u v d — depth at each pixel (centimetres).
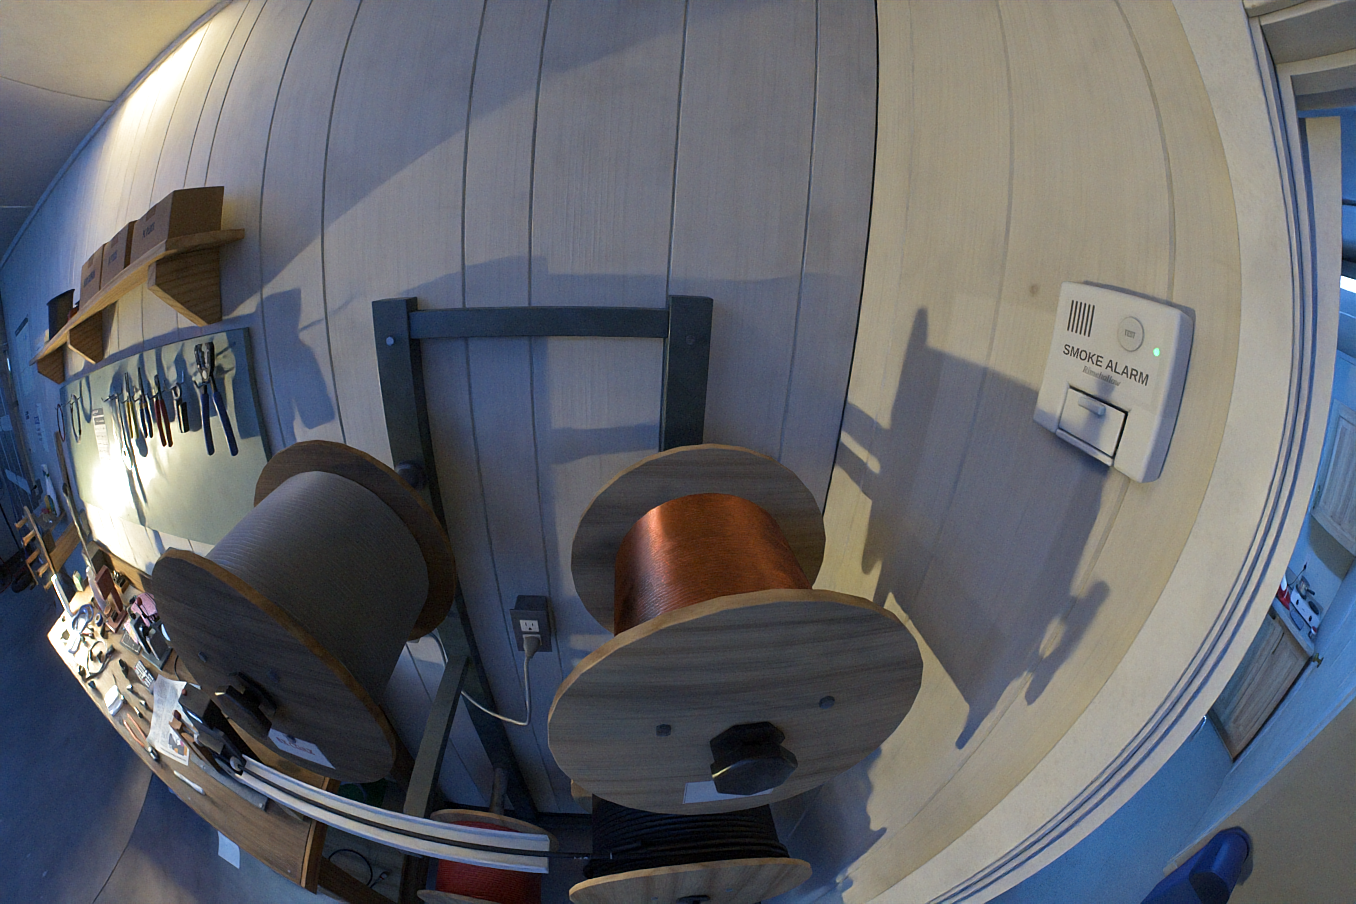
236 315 55.4
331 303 58.8
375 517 41.6
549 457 73.7
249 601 21.7
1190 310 17.7
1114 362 23.7
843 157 60.2
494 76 49.8
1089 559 28.4
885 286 61.9
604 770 31.2
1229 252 12.0
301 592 28.6
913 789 46.6
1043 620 32.7
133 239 28.0
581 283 63.9
